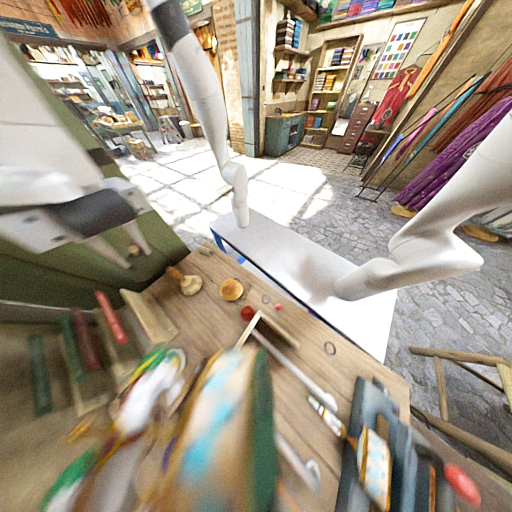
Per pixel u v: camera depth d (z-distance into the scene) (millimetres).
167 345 361
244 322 394
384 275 290
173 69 4017
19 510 159
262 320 396
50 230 133
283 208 2078
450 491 152
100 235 364
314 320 393
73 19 4011
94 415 273
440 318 1053
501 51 1258
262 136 3355
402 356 909
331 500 220
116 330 268
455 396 785
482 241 1558
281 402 291
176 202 2249
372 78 2789
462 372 852
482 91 1333
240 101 2940
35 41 3750
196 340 367
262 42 2224
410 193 1760
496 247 1497
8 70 94
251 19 1993
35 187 97
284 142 3451
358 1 2258
